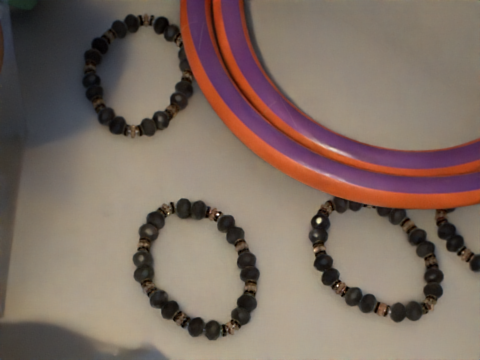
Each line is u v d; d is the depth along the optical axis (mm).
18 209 526
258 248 529
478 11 594
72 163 538
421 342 516
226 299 517
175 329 509
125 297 513
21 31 565
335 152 536
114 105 553
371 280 527
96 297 512
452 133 562
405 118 564
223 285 520
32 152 539
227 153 547
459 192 520
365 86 569
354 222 538
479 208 547
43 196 530
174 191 537
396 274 529
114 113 543
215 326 501
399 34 584
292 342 511
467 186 521
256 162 547
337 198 533
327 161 522
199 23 547
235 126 530
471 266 527
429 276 521
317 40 578
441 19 590
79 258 519
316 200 541
